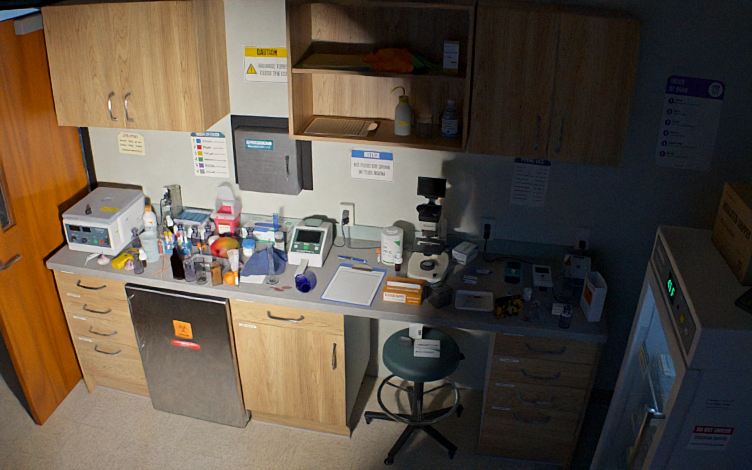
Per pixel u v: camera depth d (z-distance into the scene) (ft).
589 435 10.332
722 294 5.468
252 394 10.026
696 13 7.888
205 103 9.015
